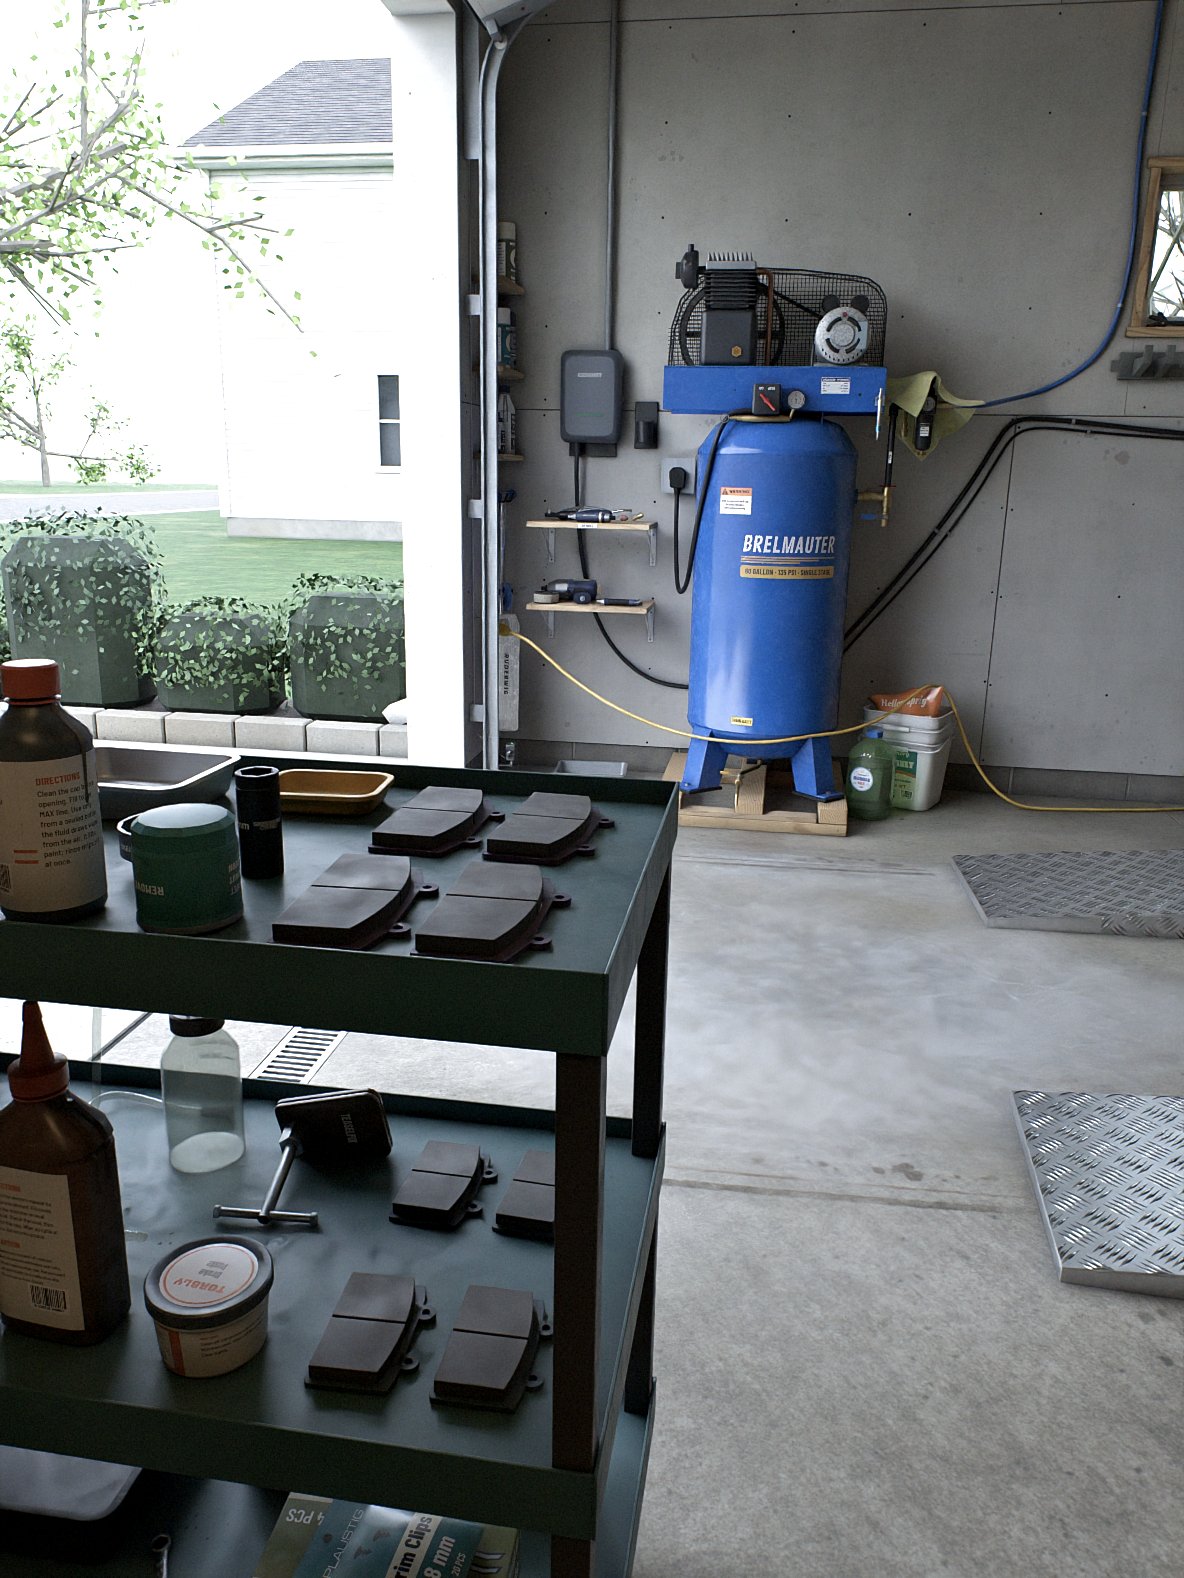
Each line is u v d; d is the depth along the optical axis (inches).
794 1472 52.43
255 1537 41.53
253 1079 47.51
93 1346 34.18
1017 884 124.51
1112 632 157.99
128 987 27.58
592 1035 25.91
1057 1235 67.61
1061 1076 87.61
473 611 157.84
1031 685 161.50
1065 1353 59.88
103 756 42.71
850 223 150.43
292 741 182.13
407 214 141.74
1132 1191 71.19
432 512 150.62
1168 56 140.19
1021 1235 69.14
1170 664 157.83
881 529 159.47
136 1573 40.10
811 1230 69.21
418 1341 34.62
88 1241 33.28
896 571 160.56
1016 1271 65.99
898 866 133.94
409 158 140.06
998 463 154.90
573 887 33.16
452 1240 39.17
